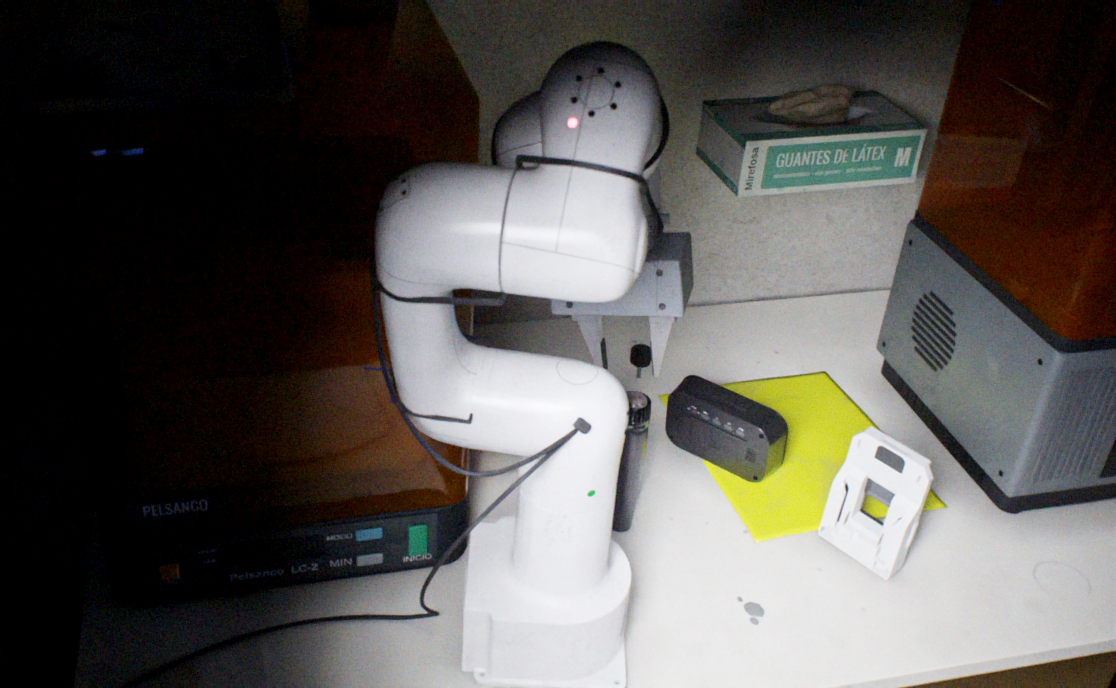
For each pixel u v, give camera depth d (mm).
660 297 952
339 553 1014
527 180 695
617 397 848
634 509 1106
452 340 821
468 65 1287
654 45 1327
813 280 1568
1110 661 1416
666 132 790
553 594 923
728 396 1174
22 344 1343
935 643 1008
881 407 1311
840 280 1579
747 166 1237
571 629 913
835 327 1456
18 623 1564
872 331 1452
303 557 1007
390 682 945
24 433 1407
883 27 1384
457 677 952
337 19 947
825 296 1522
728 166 1268
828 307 1498
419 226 691
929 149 1496
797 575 1073
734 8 1325
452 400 840
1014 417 1101
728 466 1188
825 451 1233
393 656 968
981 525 1145
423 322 760
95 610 997
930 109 1463
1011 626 1030
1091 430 1096
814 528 1128
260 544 987
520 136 817
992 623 1032
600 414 838
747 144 1221
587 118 681
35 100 754
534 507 886
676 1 1304
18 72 1178
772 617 1026
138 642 969
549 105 698
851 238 1544
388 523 1008
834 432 1263
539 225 680
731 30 1339
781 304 1499
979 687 1384
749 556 1092
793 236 1520
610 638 945
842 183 1282
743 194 1254
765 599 1045
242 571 999
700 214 1467
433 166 709
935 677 990
